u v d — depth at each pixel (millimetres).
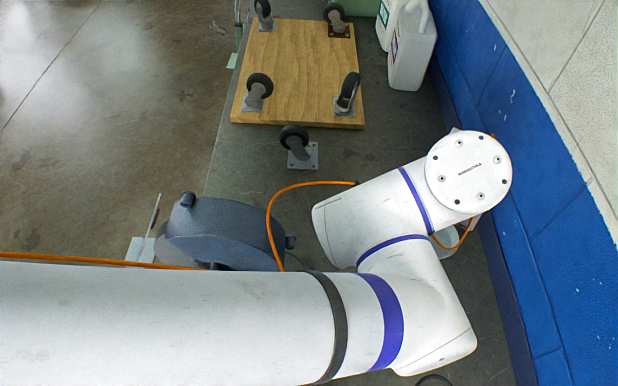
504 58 792
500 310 752
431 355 352
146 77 2546
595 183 518
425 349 352
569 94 580
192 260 590
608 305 474
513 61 755
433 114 1136
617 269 464
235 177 941
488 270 815
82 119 2261
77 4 3222
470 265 821
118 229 1794
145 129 2229
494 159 397
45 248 1702
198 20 3061
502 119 799
